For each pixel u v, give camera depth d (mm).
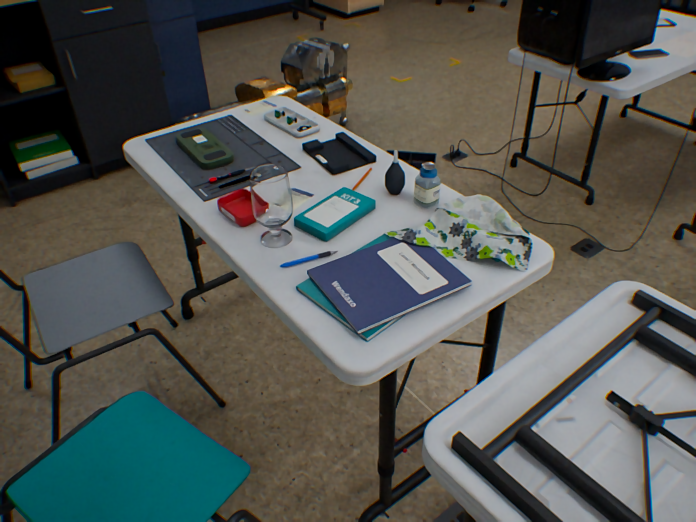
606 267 2448
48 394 1981
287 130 1848
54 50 2696
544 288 2352
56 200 2975
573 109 3701
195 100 3477
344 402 1927
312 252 1355
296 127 1876
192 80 3405
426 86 4055
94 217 2842
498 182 3013
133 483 1215
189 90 3424
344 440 1811
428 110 3738
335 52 3167
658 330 1090
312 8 5691
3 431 1865
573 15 2460
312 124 1883
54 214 2872
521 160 3192
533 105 2876
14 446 1820
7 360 2109
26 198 2990
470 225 1356
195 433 1320
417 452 1772
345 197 1494
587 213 2770
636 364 1026
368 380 1090
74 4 2649
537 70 2667
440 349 2103
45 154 2963
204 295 2367
